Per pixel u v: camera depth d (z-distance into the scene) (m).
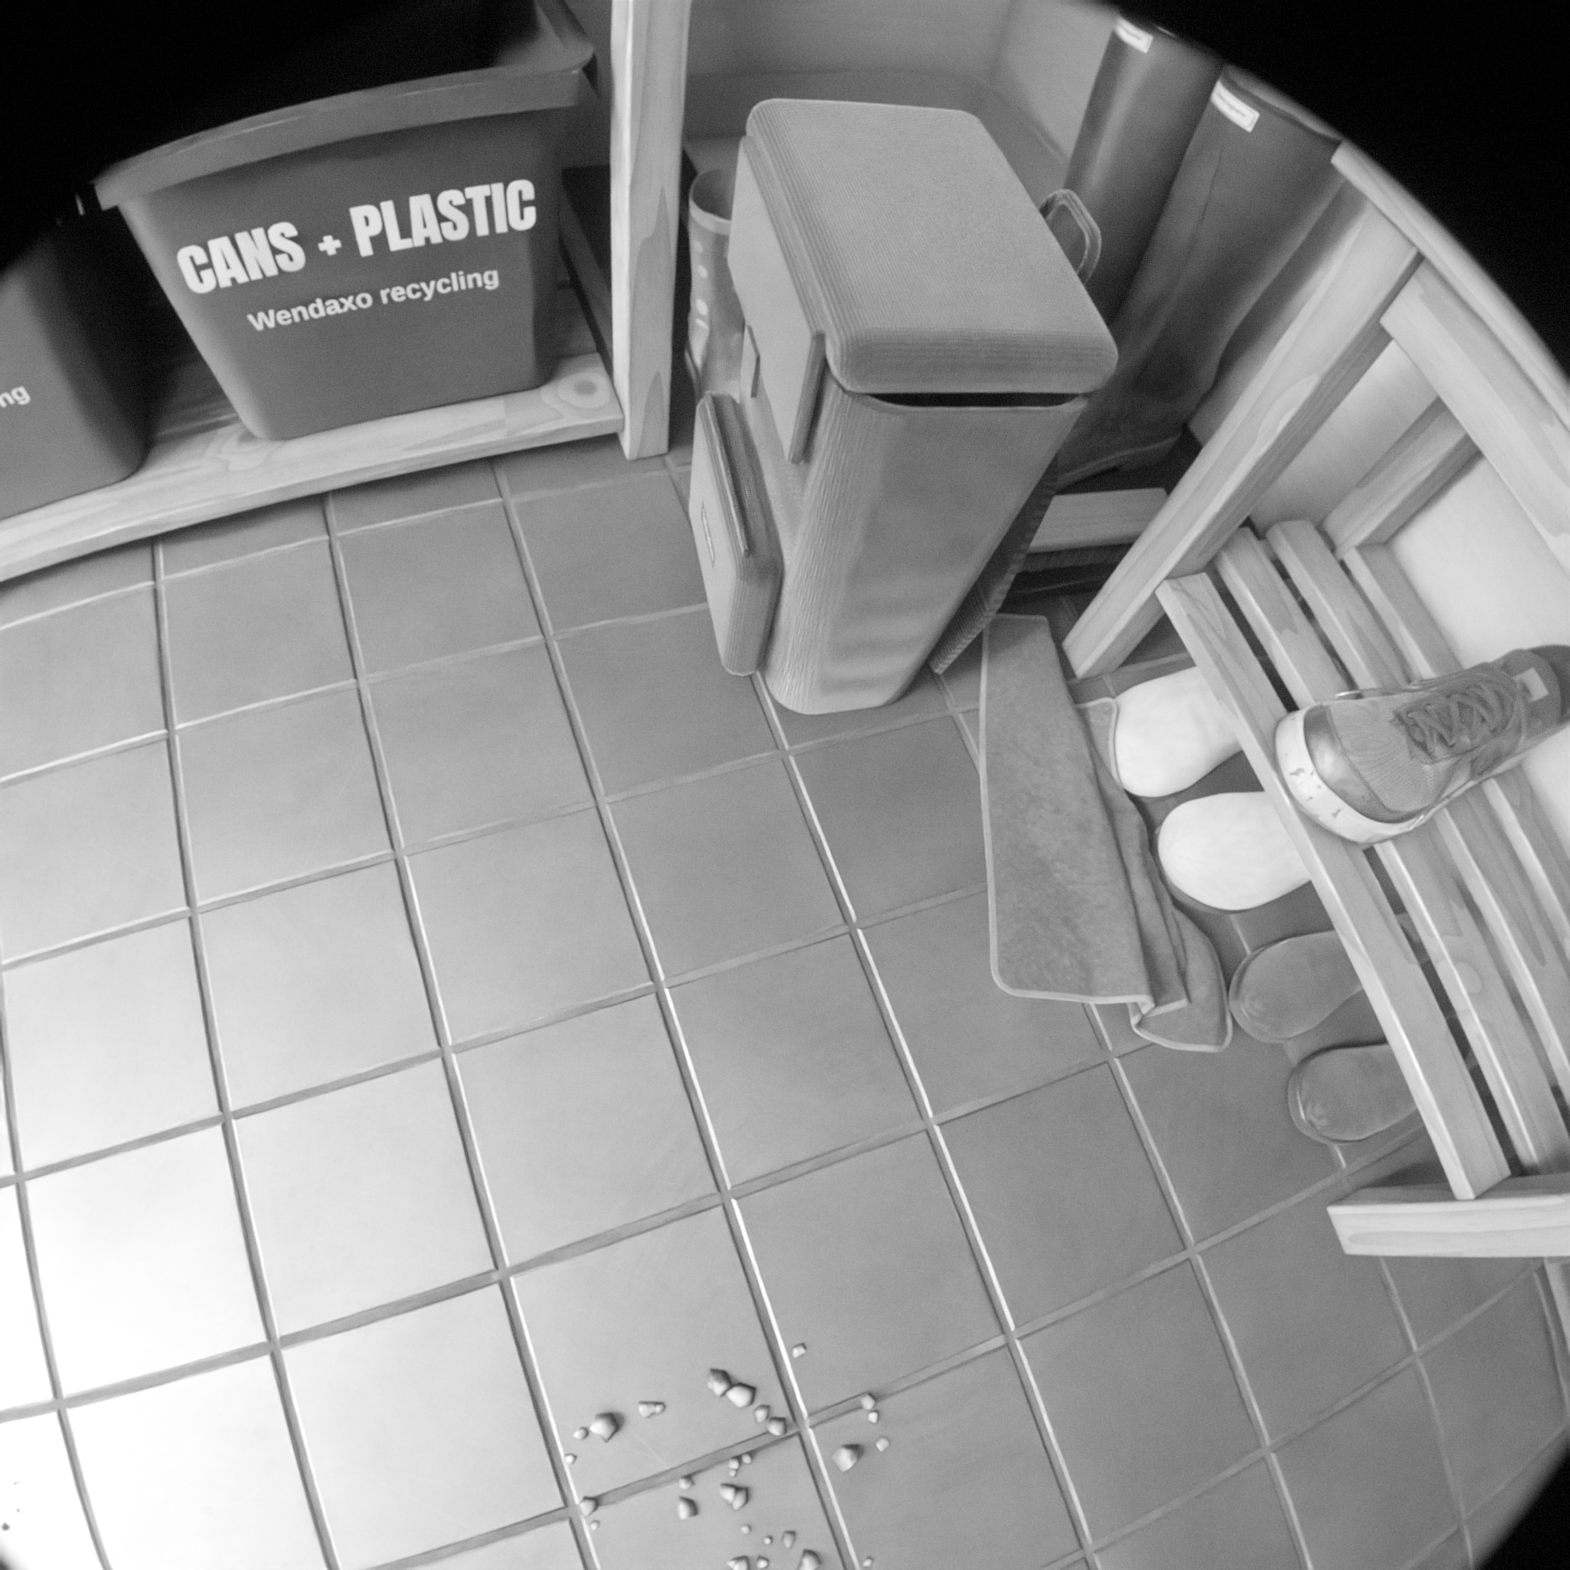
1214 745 0.678
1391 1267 0.611
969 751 0.713
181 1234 0.530
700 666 0.708
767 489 0.585
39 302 0.470
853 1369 0.552
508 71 0.450
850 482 0.456
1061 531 0.740
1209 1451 0.556
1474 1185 0.492
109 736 0.632
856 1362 0.554
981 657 0.742
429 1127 0.571
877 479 0.450
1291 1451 0.560
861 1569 0.513
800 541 0.527
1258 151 0.504
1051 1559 0.524
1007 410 0.415
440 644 0.688
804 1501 0.523
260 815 0.626
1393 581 0.650
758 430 0.581
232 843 0.617
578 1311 0.545
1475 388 0.361
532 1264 0.553
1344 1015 0.674
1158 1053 0.645
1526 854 0.586
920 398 0.615
